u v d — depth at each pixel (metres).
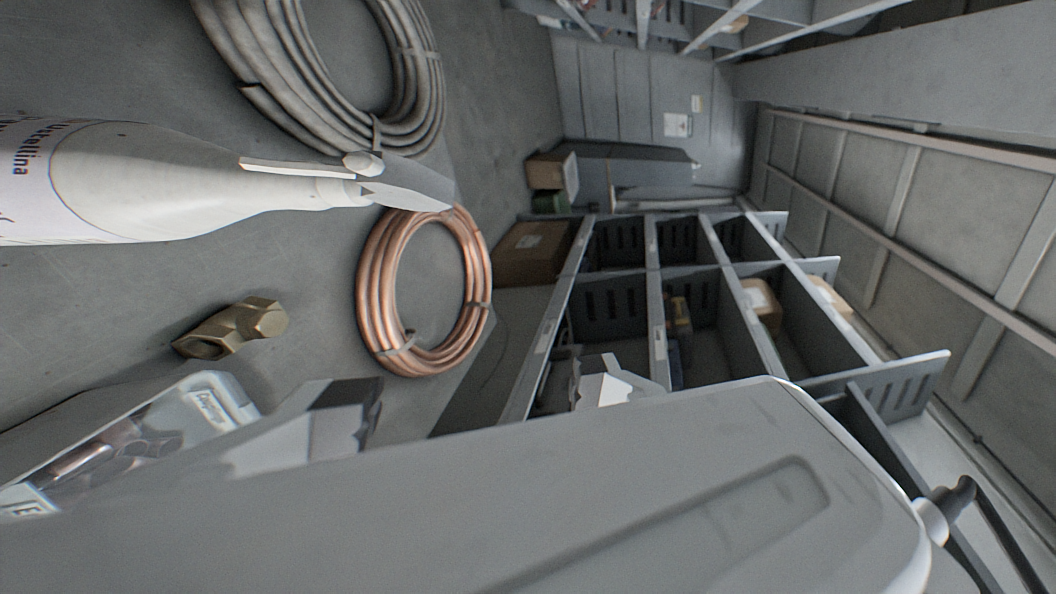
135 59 0.297
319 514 0.050
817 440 0.095
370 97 0.554
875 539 0.067
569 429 0.078
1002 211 1.095
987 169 1.137
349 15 0.520
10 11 0.239
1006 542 0.103
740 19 1.615
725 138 3.380
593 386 0.118
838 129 1.991
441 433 0.816
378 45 0.575
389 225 0.560
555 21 2.284
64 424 0.235
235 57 0.360
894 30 1.105
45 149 0.195
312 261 0.448
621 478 0.068
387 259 0.529
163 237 0.233
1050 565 0.848
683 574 0.056
